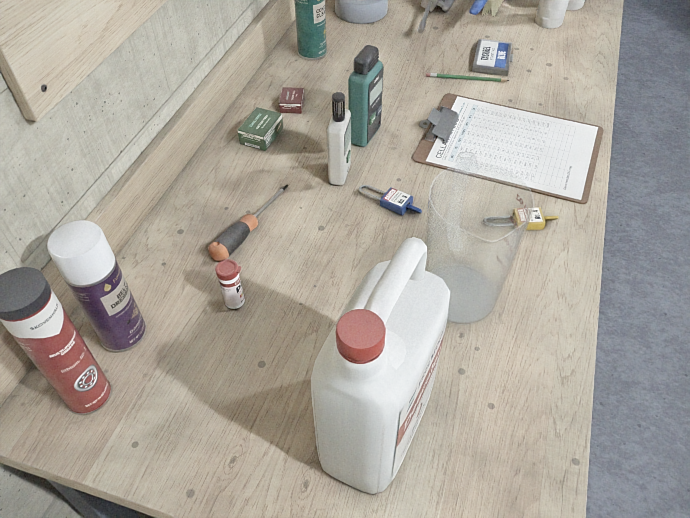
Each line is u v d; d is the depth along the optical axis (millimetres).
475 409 799
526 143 1148
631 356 1885
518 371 836
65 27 754
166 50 1011
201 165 1118
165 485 737
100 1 803
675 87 2806
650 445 1701
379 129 1185
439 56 1352
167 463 755
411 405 620
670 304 2012
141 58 951
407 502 723
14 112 737
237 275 857
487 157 1122
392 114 1216
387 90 1270
